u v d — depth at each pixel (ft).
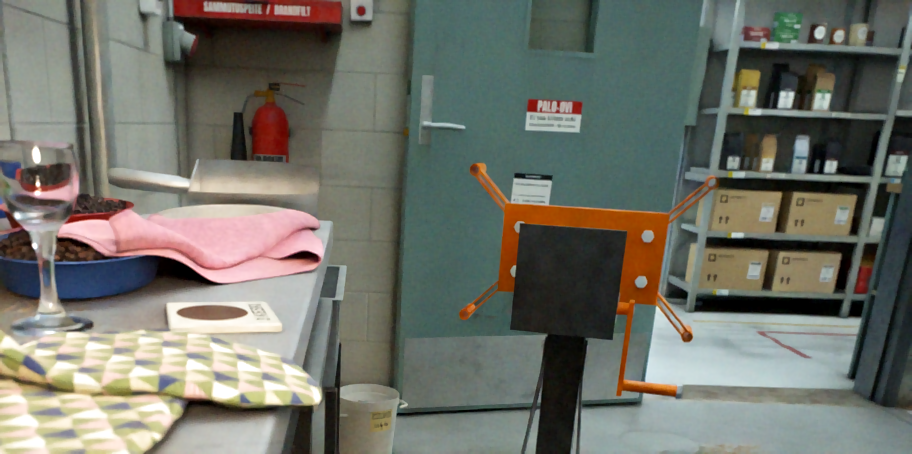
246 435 1.228
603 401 11.412
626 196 10.464
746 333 16.113
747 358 14.273
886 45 17.588
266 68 10.300
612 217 5.195
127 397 1.274
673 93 10.157
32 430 1.126
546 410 5.284
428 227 9.959
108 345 1.447
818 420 11.240
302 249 2.846
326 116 10.505
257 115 10.087
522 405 11.114
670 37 9.909
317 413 10.677
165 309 2.001
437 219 9.953
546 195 10.192
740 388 12.473
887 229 12.468
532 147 9.944
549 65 9.662
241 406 1.300
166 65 9.296
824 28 16.092
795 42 16.157
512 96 9.677
